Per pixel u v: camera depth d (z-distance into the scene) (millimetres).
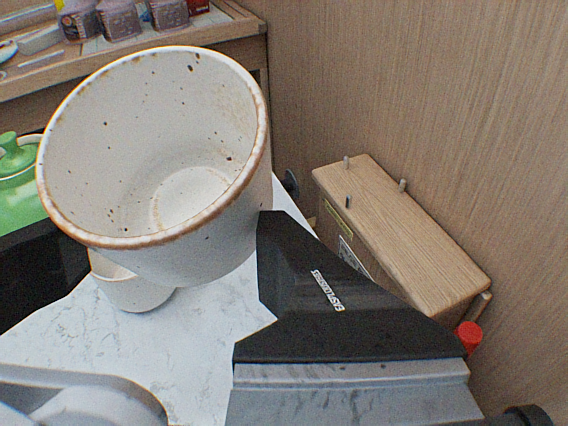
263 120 116
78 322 349
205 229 107
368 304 77
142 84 145
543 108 255
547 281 300
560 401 310
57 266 122
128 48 620
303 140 741
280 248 105
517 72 266
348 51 486
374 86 460
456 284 365
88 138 141
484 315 396
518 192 305
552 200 274
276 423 53
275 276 111
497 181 325
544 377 326
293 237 112
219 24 661
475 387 445
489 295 372
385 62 422
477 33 288
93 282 383
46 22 895
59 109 125
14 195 345
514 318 351
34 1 858
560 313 293
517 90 272
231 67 128
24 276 112
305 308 77
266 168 124
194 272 134
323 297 80
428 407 54
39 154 117
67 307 361
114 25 660
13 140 349
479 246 374
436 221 432
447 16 311
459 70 323
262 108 118
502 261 348
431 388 58
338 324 71
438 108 368
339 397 57
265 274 117
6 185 342
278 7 638
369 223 431
